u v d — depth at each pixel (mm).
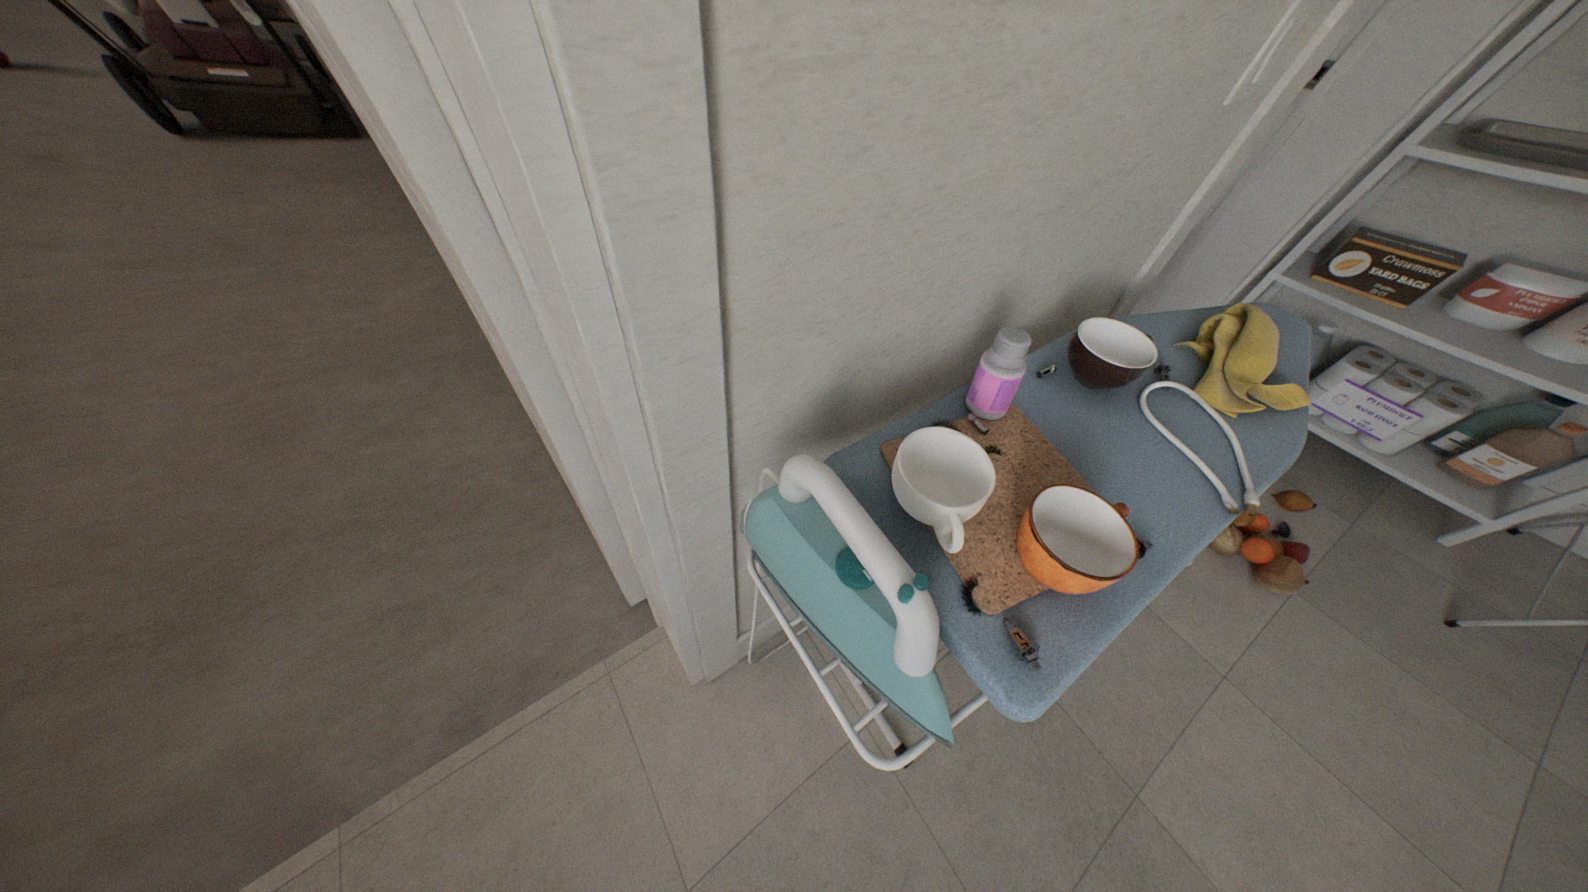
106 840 1022
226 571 1296
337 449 1526
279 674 1174
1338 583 1659
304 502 1417
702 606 889
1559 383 1537
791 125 392
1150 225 981
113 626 1216
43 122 2304
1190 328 896
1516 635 1630
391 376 1718
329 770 1081
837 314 583
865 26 378
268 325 1794
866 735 1204
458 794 1068
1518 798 1351
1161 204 942
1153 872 1131
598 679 1213
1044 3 467
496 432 1624
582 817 1061
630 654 1254
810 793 1123
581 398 649
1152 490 645
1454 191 1736
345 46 425
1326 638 1533
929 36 416
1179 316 918
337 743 1106
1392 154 1573
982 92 490
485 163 440
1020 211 671
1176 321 906
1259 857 1180
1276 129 1660
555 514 1467
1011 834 1129
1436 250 1697
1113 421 720
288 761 1087
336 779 1073
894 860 1075
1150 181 848
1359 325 1978
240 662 1184
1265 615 1551
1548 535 1877
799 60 364
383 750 1103
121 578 1275
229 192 2212
